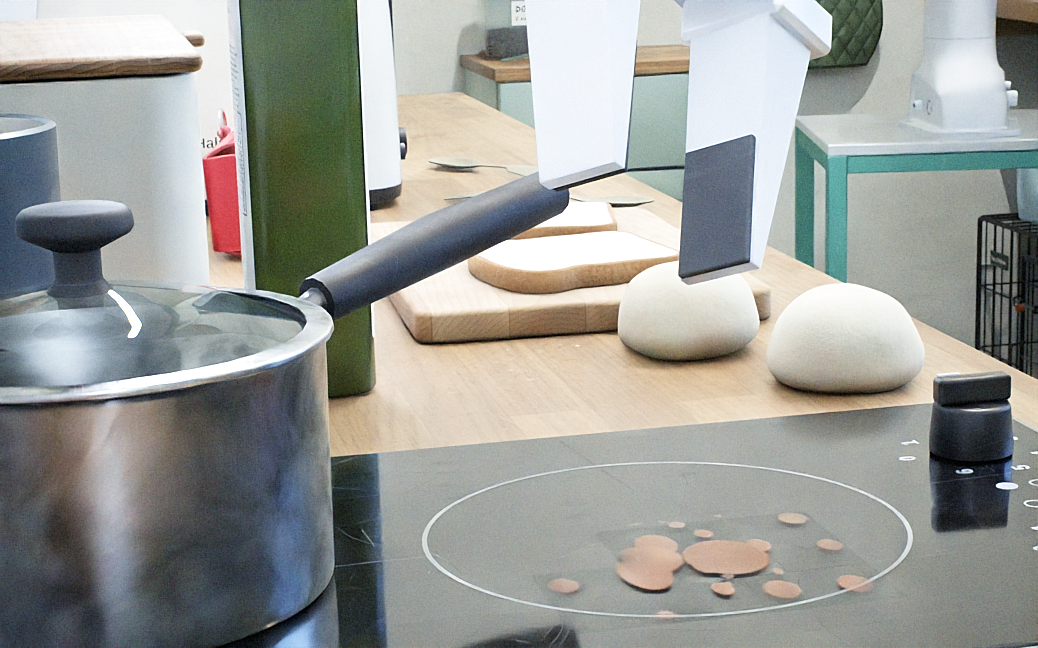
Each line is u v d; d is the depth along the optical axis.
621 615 0.678
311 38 0.954
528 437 0.916
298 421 0.674
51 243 0.675
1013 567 0.713
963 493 0.797
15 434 0.622
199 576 0.648
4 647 0.639
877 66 3.853
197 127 1.084
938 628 0.659
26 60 1.039
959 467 0.832
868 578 0.706
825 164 3.115
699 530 0.759
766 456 0.855
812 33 0.490
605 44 0.425
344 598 0.702
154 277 1.076
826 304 0.974
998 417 0.834
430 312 1.098
